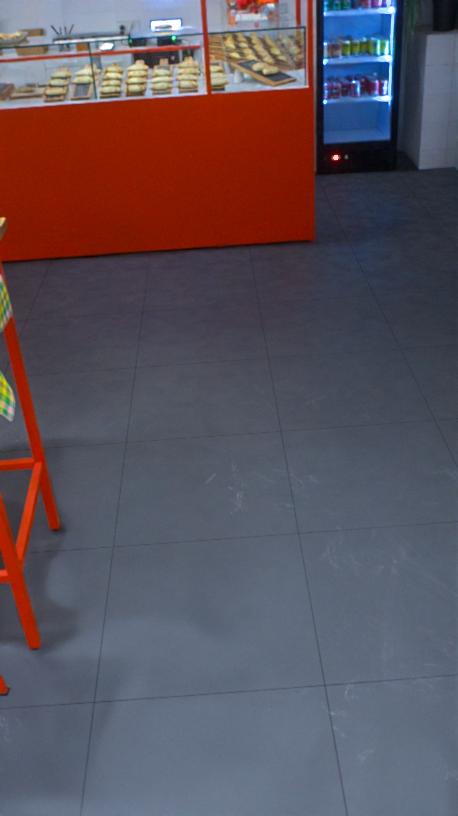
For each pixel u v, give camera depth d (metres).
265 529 2.578
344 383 3.342
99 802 1.802
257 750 1.894
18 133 4.385
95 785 1.839
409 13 5.327
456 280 4.187
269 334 3.770
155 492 2.778
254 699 2.019
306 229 4.757
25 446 3.071
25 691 2.079
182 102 4.339
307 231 4.764
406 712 1.960
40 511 2.723
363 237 4.810
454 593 2.291
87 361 3.641
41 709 2.028
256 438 3.028
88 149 4.449
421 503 2.645
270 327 3.833
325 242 4.773
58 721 1.995
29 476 2.901
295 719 1.962
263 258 4.606
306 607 2.278
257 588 2.354
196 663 2.128
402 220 5.033
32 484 2.379
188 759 1.884
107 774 1.861
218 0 5.838
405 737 1.901
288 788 1.806
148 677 2.097
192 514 2.664
